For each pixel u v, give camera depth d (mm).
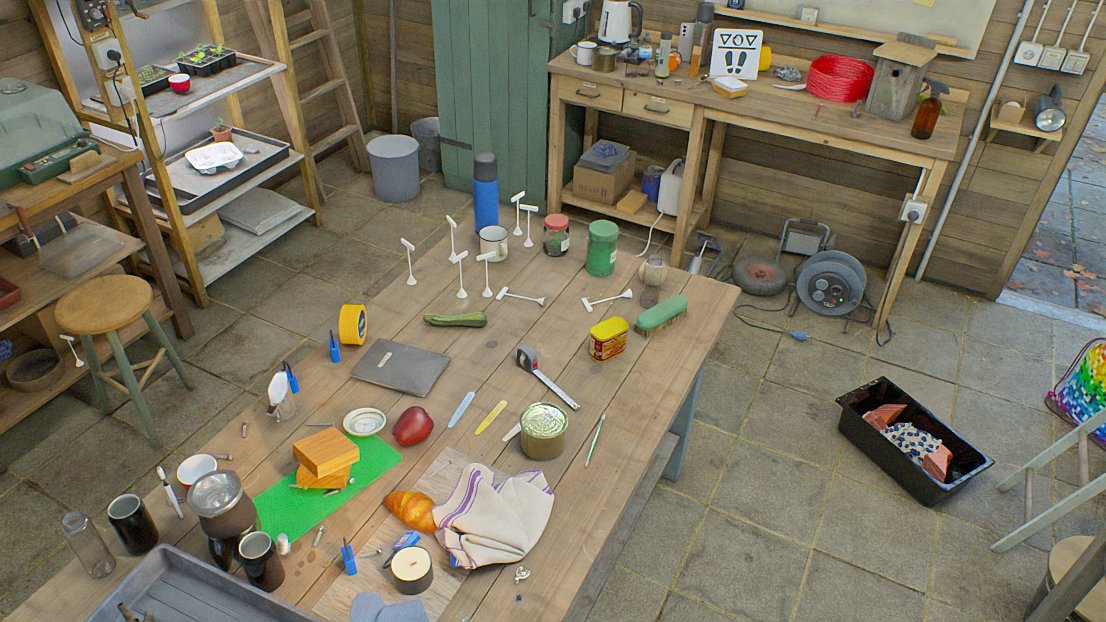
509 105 3678
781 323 3323
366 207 4035
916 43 2844
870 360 3142
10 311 2526
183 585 1422
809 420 2872
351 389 1841
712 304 2124
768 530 2484
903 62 2752
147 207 2801
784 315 3367
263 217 3632
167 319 3286
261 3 3474
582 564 1475
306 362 1914
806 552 2419
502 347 1969
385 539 1510
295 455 1594
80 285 2546
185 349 3134
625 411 1797
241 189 3337
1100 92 2851
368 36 4368
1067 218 4054
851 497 2592
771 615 2249
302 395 1822
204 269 3389
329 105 4340
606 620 2230
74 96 2938
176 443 2737
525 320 2056
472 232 2394
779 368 3096
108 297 2502
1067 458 2738
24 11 2725
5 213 2315
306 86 4128
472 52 3611
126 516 1404
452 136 3960
